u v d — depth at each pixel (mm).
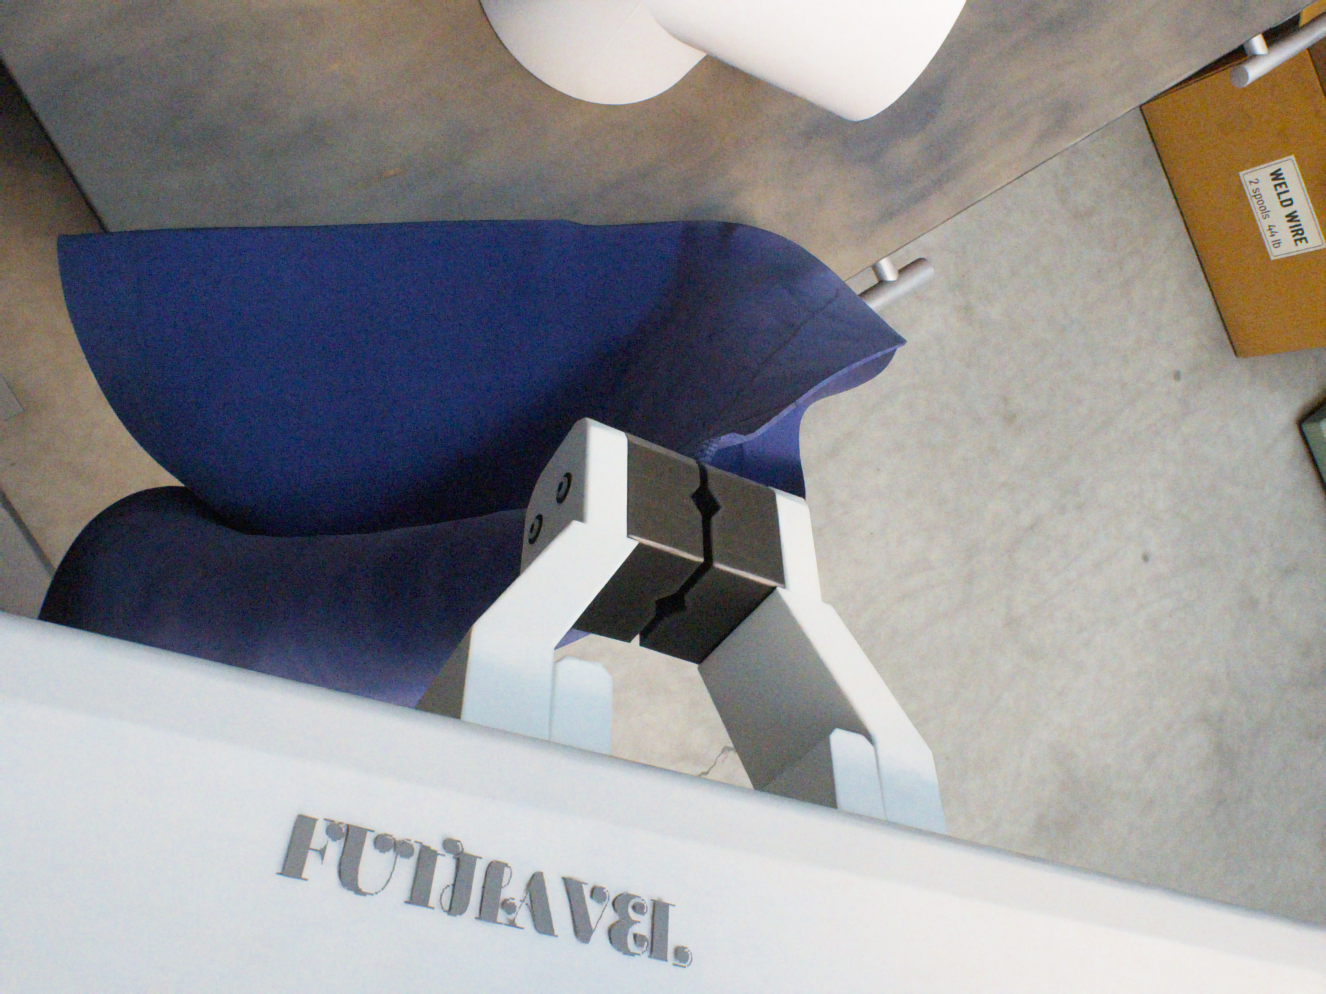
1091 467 1537
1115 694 1547
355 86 278
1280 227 1488
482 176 291
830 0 239
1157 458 1588
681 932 79
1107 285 1555
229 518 278
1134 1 387
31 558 763
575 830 80
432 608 166
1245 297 1588
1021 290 1493
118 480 1046
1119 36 384
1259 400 1675
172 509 288
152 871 64
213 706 72
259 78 269
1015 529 1481
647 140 311
